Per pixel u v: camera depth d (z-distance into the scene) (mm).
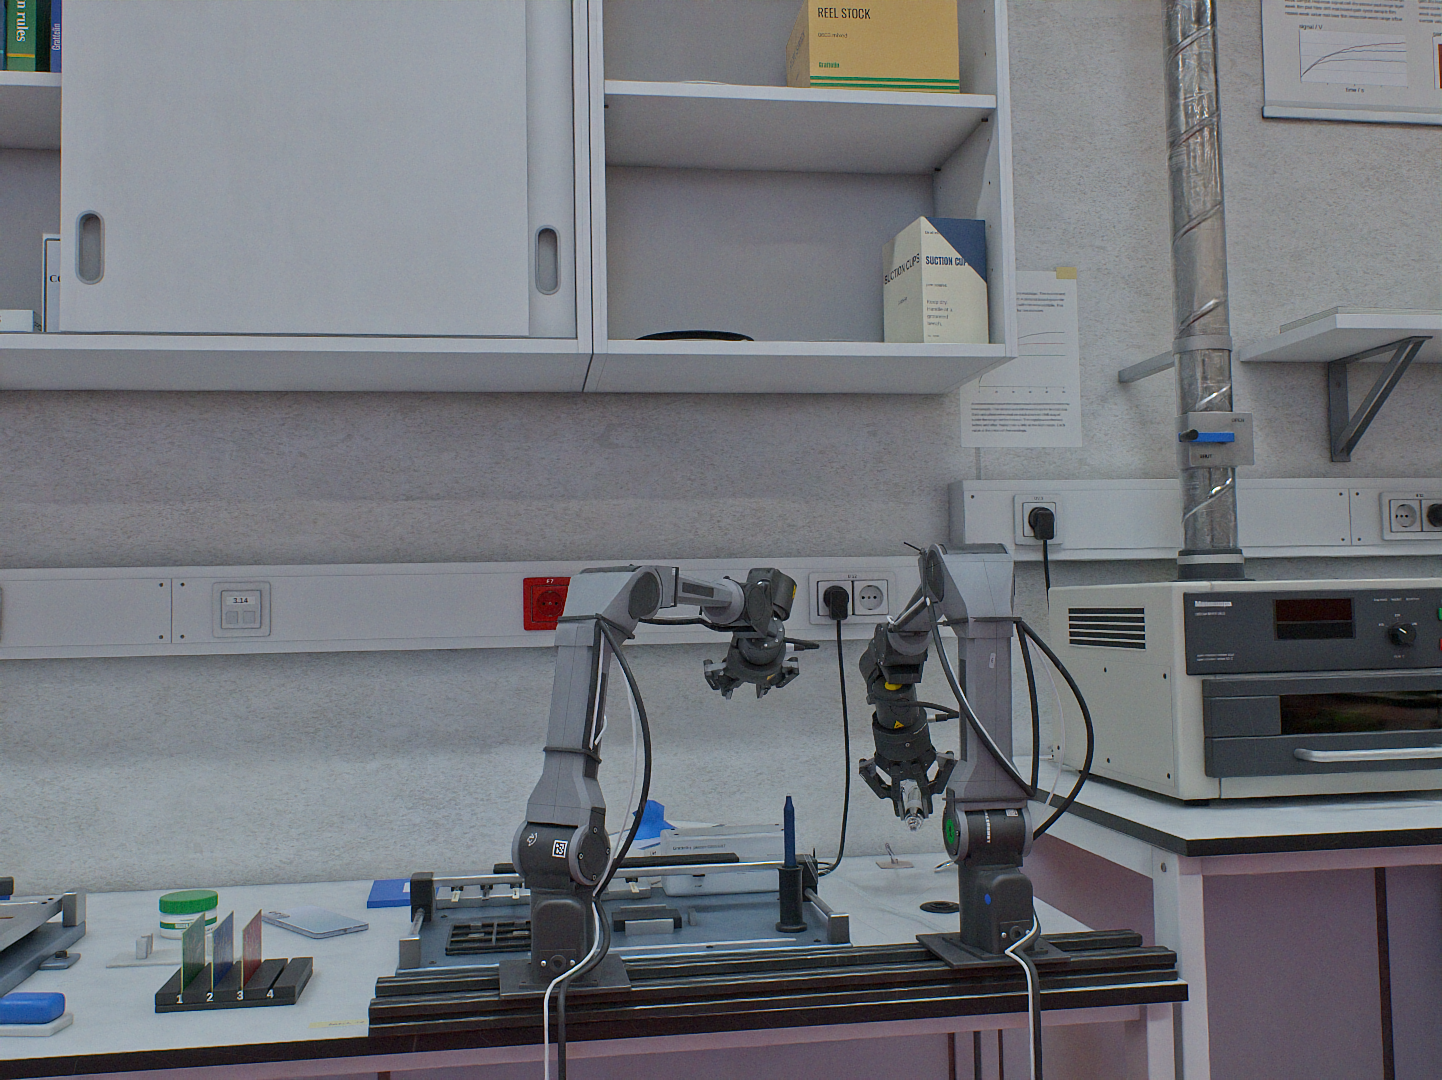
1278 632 1649
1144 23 2334
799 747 2172
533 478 2134
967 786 1437
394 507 2100
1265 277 2340
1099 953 1438
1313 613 1658
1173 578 2283
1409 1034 2218
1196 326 1990
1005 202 1922
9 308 2010
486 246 1816
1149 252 2310
